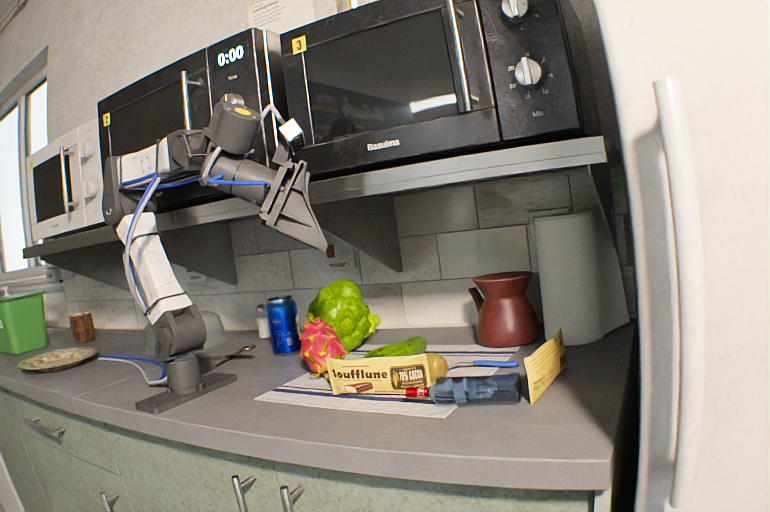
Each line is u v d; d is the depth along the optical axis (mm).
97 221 1191
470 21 726
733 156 369
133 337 1593
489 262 1154
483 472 556
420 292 1239
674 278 408
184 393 891
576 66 736
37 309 1552
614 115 997
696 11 361
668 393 420
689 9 364
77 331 1573
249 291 1479
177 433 790
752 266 372
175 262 1301
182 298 909
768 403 371
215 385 940
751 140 358
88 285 1877
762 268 368
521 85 697
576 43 801
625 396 676
